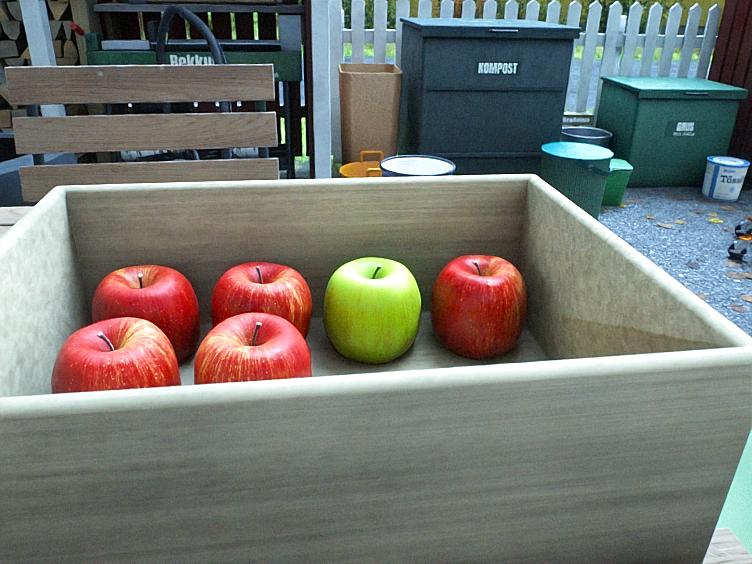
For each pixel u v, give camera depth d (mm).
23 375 364
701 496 291
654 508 289
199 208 468
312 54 2495
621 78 3514
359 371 453
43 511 237
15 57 2938
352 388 236
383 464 252
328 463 248
